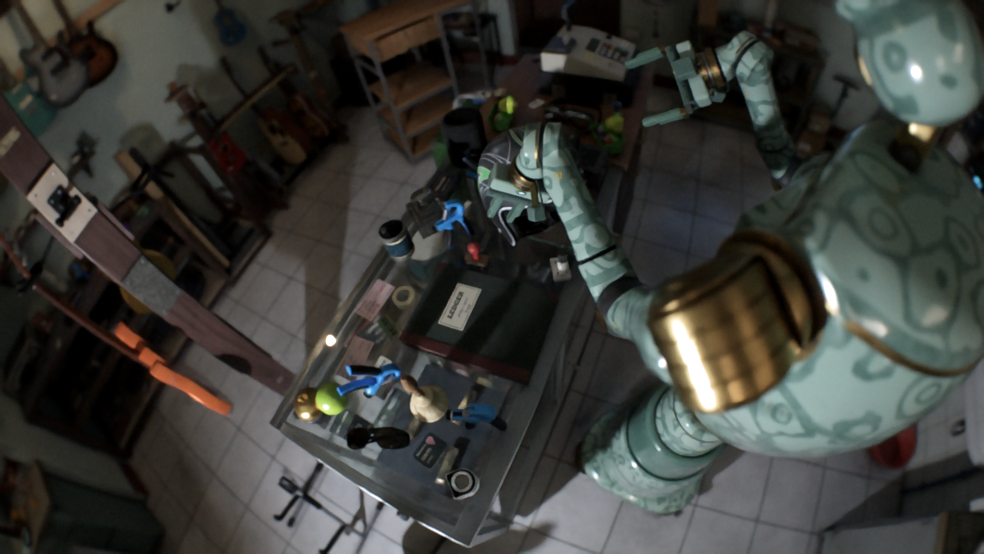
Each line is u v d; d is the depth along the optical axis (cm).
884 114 173.1
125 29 142.5
